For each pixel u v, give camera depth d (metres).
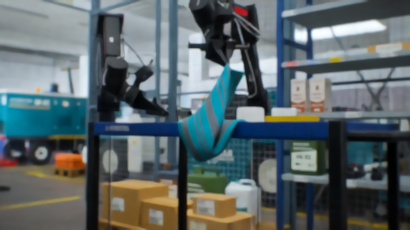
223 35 1.090
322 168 2.492
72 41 12.545
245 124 0.933
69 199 4.791
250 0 8.429
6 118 8.417
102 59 1.460
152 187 2.982
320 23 2.754
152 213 2.793
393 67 2.557
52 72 17.387
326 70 2.705
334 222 0.798
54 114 9.808
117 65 1.222
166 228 2.704
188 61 16.172
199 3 1.091
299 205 4.500
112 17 1.419
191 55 10.165
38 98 8.951
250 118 1.203
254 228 2.578
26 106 8.743
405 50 2.133
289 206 3.037
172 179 3.353
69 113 9.501
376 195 5.212
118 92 1.247
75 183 6.166
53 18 9.911
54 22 10.288
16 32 11.298
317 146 2.474
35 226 3.476
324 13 2.515
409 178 2.399
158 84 3.766
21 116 8.656
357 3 2.311
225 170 4.811
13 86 16.115
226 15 1.046
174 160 3.820
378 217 3.767
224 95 0.993
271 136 0.891
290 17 2.610
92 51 4.520
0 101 8.602
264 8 8.984
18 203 4.520
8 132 8.443
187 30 9.695
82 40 12.392
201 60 9.983
